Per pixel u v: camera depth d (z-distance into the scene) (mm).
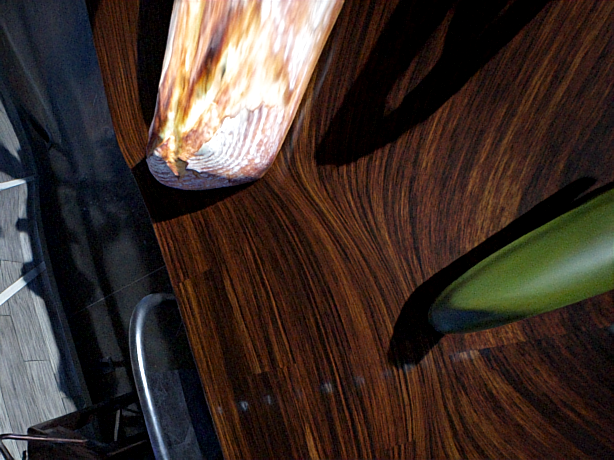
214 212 473
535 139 309
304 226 406
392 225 335
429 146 327
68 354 1857
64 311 1660
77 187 1772
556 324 303
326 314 418
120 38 507
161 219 523
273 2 324
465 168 318
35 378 1652
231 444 520
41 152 1919
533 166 308
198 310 515
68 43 1644
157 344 1646
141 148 509
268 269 448
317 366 435
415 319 340
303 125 374
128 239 1640
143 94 492
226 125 335
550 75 312
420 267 327
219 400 519
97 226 1733
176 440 562
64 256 1897
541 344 306
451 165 321
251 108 334
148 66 483
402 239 332
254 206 438
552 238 263
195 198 484
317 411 444
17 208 1751
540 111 310
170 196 506
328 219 379
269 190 415
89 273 1813
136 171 528
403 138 335
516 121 313
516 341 309
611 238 253
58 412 1711
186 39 344
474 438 328
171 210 510
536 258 260
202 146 350
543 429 314
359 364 405
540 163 307
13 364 1573
